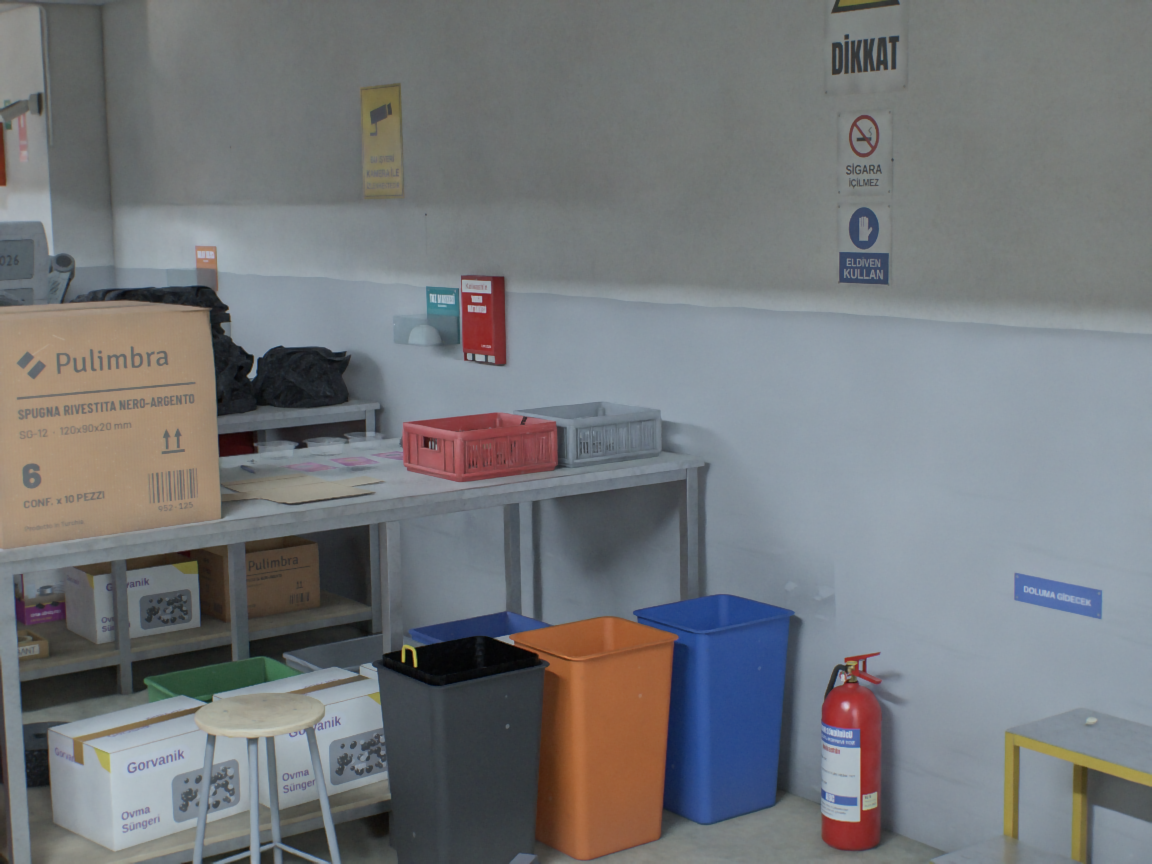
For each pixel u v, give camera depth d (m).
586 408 5.404
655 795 4.708
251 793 3.951
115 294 6.144
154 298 6.276
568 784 4.585
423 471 4.965
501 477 4.895
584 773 4.551
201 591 6.743
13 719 4.044
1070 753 3.877
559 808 4.637
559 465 5.092
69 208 8.663
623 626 4.856
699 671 4.757
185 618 6.488
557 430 5.077
